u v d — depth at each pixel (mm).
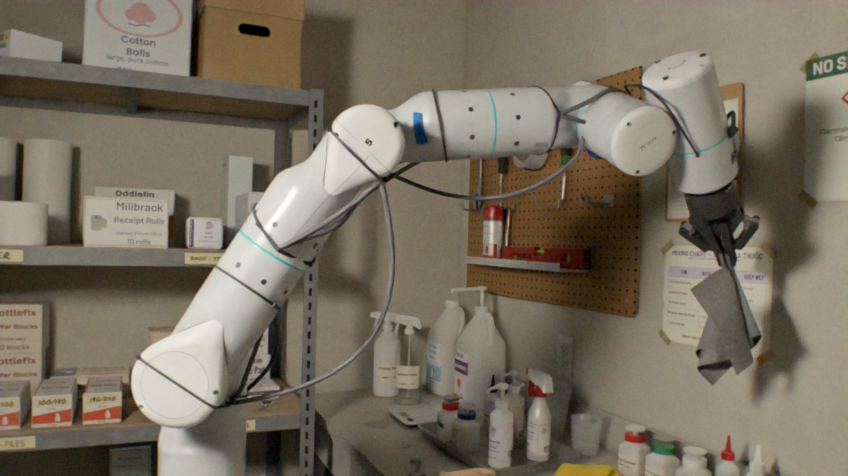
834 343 1095
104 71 1483
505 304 2085
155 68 1641
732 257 1053
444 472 1274
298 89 1678
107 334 1892
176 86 1550
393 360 2079
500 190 2035
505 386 1449
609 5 1657
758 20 1249
